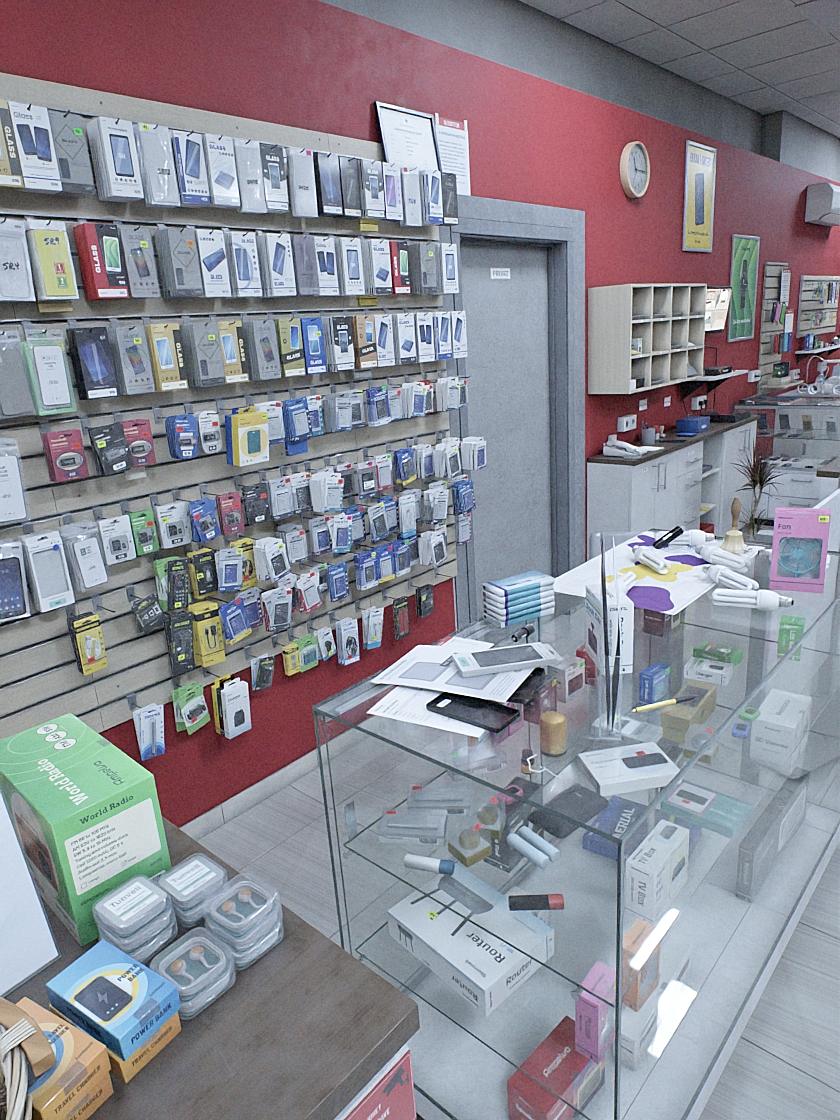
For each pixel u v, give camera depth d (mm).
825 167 7071
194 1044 722
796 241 6350
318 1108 656
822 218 6390
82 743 966
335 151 2584
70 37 1927
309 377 2646
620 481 4130
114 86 2026
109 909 826
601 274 4059
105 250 1959
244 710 2447
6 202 1856
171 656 2304
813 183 6456
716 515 5213
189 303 2262
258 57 2334
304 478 2570
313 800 2770
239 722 2443
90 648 2085
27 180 1797
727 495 5223
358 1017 738
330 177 2467
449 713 1351
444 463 2988
